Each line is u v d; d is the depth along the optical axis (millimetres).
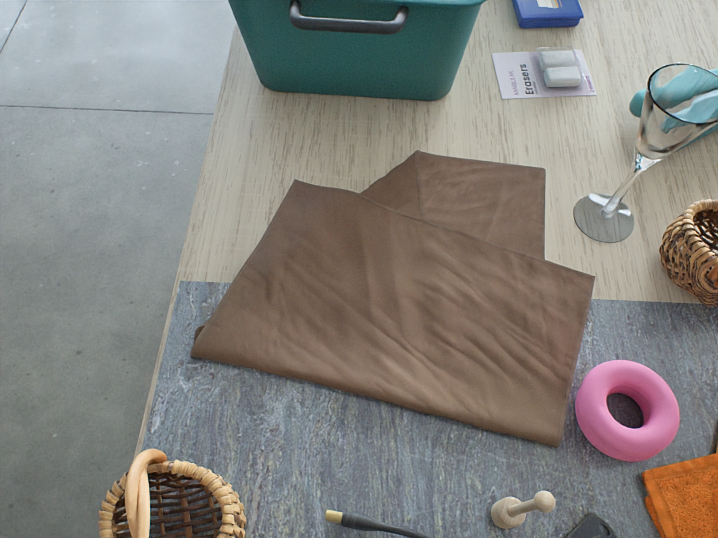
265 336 481
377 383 459
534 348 483
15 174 1765
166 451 444
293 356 473
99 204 1711
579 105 624
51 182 1751
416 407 452
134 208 1705
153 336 1507
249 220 550
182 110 1896
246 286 503
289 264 515
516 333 489
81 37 2066
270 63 587
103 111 1893
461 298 505
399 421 455
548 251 534
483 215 552
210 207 557
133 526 316
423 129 607
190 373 474
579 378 473
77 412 1409
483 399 458
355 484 432
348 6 511
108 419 1401
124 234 1660
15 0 2165
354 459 441
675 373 475
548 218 552
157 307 1548
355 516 408
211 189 568
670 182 574
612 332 493
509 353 481
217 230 545
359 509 424
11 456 1358
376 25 480
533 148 595
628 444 409
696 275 474
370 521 407
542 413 453
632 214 555
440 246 533
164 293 1568
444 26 523
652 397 429
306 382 471
